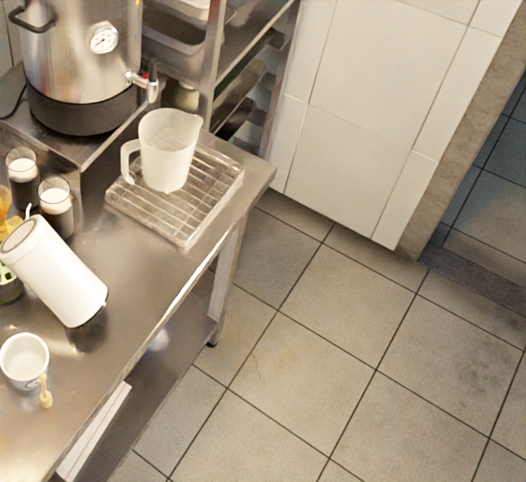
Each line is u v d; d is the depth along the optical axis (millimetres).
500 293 2166
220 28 1484
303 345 2098
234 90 2053
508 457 1855
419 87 1859
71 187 1495
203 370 2068
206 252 1404
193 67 1650
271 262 2292
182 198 1491
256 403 1994
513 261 2235
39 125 1498
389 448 1890
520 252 2255
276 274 2262
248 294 2222
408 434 1910
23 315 1339
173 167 1549
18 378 1248
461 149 1890
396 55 1846
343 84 2013
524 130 2587
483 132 1817
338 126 2121
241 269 2283
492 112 1767
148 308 1331
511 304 2139
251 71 2099
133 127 1642
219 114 1994
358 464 1869
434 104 1861
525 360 2023
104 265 1400
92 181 1544
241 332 2139
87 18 1229
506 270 2216
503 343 2060
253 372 2054
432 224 2113
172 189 1477
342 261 2277
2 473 1152
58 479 1738
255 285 2241
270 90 2049
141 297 1347
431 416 1937
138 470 1896
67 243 1441
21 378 1248
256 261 2299
